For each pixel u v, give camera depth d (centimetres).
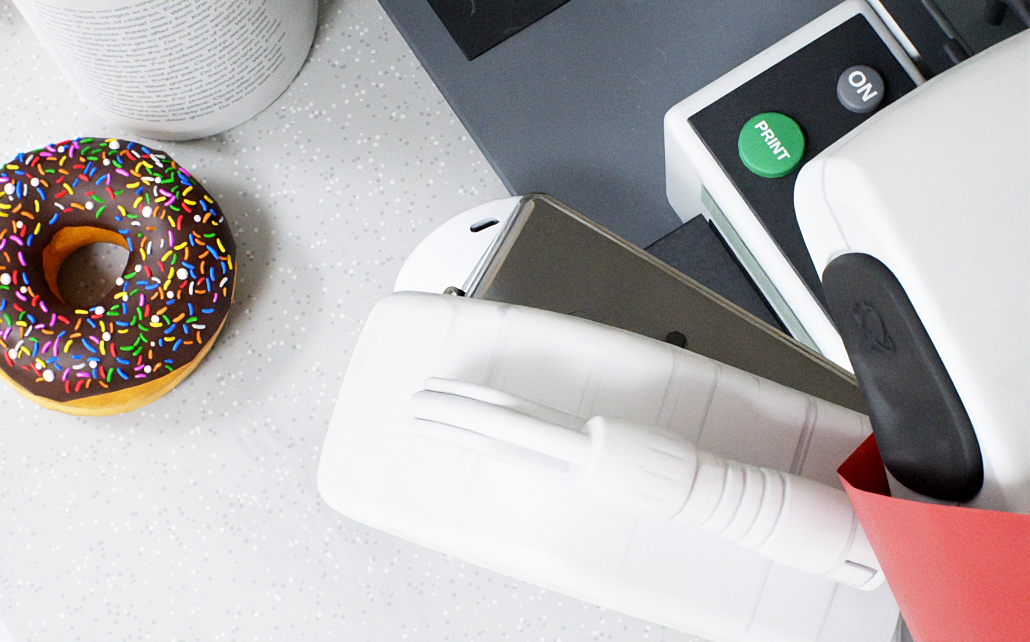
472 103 83.7
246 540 80.3
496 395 27.9
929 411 25.8
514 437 27.6
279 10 79.8
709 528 28.0
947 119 25.4
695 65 83.5
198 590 79.9
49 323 78.4
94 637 79.7
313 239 83.3
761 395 29.7
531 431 27.5
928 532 24.8
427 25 84.7
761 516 27.9
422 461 30.9
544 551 29.0
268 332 82.4
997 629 24.5
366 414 33.0
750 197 72.8
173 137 84.2
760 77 73.9
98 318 78.4
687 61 83.5
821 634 30.1
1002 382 24.7
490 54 84.2
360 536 80.1
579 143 82.9
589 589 29.2
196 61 78.0
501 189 83.3
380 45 85.3
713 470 27.8
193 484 81.0
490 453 27.9
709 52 83.6
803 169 26.3
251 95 82.8
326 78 85.0
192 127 83.3
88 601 80.1
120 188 79.5
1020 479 24.5
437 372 31.3
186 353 79.1
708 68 83.4
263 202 83.8
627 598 29.3
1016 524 23.0
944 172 25.1
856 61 73.8
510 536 29.1
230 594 79.8
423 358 31.9
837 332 71.4
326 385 81.7
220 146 84.6
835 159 25.5
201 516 80.7
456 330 31.3
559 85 83.6
